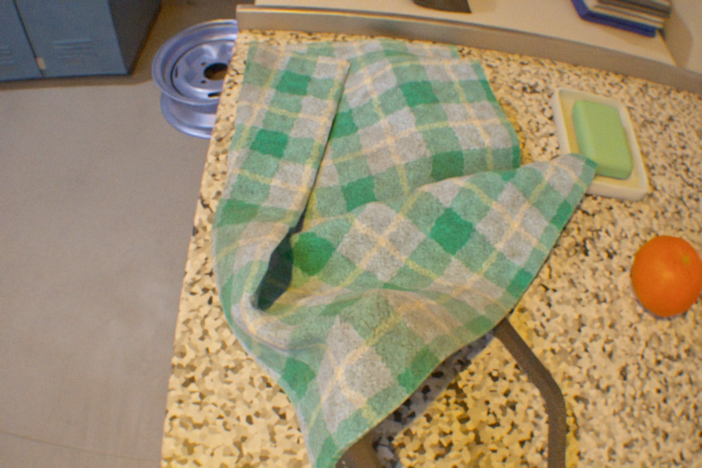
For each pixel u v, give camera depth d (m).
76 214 1.428
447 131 0.395
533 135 0.455
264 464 0.306
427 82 0.421
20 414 1.128
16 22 1.388
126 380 1.211
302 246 0.359
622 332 0.366
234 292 0.319
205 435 0.311
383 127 0.412
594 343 0.361
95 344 1.247
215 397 0.324
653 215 0.424
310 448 0.279
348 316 0.276
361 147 0.414
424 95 0.413
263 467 0.305
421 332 0.281
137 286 1.337
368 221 0.367
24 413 1.131
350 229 0.364
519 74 0.496
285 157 0.404
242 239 0.346
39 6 1.348
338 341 0.272
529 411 0.333
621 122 0.446
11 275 1.313
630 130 0.451
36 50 1.504
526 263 0.374
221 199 0.379
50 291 1.304
